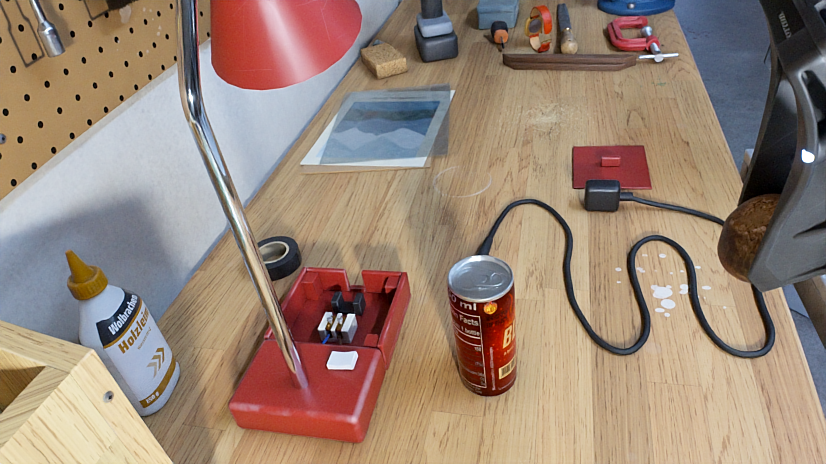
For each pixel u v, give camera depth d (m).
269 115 0.905
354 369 0.502
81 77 0.520
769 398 0.469
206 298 0.658
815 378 1.457
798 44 0.183
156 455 0.350
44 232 0.515
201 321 0.629
